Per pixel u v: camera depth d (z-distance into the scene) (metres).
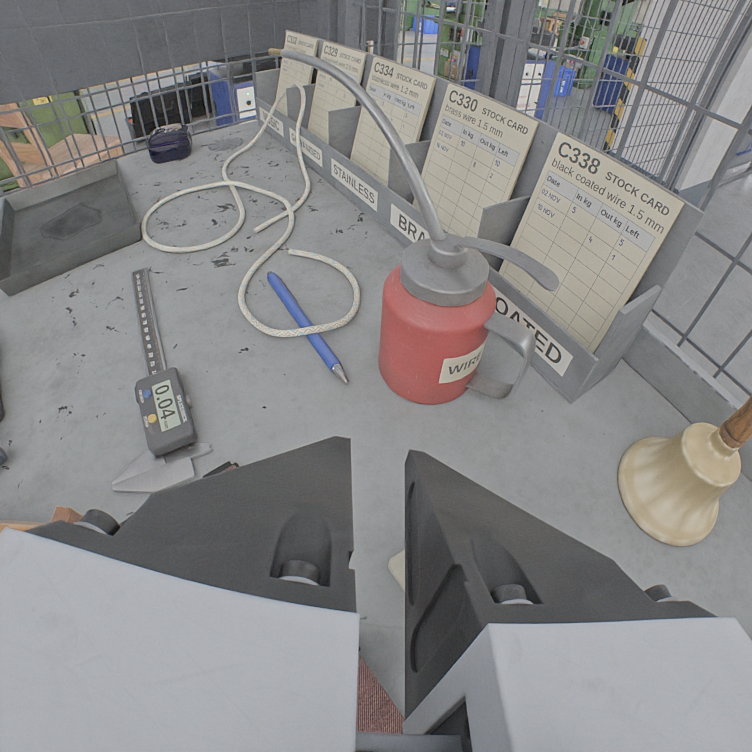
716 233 2.458
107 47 0.535
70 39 0.501
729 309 1.898
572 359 0.285
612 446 0.280
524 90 2.920
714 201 2.835
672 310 1.842
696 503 0.218
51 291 0.353
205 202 0.464
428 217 0.233
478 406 0.298
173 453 0.253
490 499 0.086
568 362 0.289
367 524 0.238
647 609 0.052
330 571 0.051
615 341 0.266
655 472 0.239
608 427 0.291
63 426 0.260
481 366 0.323
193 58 0.665
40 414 0.264
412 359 0.265
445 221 0.392
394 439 0.277
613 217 0.263
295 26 0.728
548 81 2.988
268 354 0.318
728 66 1.647
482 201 0.351
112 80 0.608
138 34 0.584
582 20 4.301
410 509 0.097
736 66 1.674
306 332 0.318
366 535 0.234
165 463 0.248
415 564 0.082
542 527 0.076
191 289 0.362
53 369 0.292
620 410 0.301
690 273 2.078
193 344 0.320
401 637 0.197
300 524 0.063
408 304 0.247
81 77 0.576
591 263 0.285
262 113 0.599
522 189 0.332
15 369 0.289
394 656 0.190
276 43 0.687
